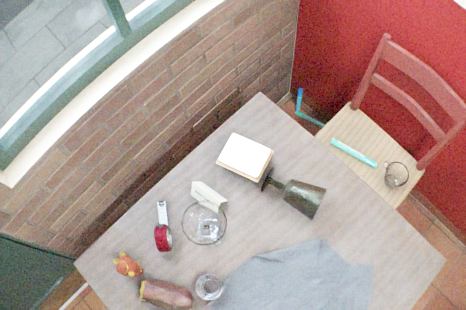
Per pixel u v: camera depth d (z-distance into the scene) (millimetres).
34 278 1194
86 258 916
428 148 1340
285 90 1879
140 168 1278
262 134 1030
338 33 1281
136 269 851
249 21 1155
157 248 871
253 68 1424
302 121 1874
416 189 1626
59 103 837
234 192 972
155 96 1056
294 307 852
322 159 995
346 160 1296
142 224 949
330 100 1685
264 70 1514
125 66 900
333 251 900
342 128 1343
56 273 1293
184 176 994
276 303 858
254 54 1347
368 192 954
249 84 1505
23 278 1126
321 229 925
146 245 927
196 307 863
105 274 899
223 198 957
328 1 1184
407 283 855
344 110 1371
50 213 1001
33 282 1205
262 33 1282
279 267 893
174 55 989
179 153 1442
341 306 843
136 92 976
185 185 985
